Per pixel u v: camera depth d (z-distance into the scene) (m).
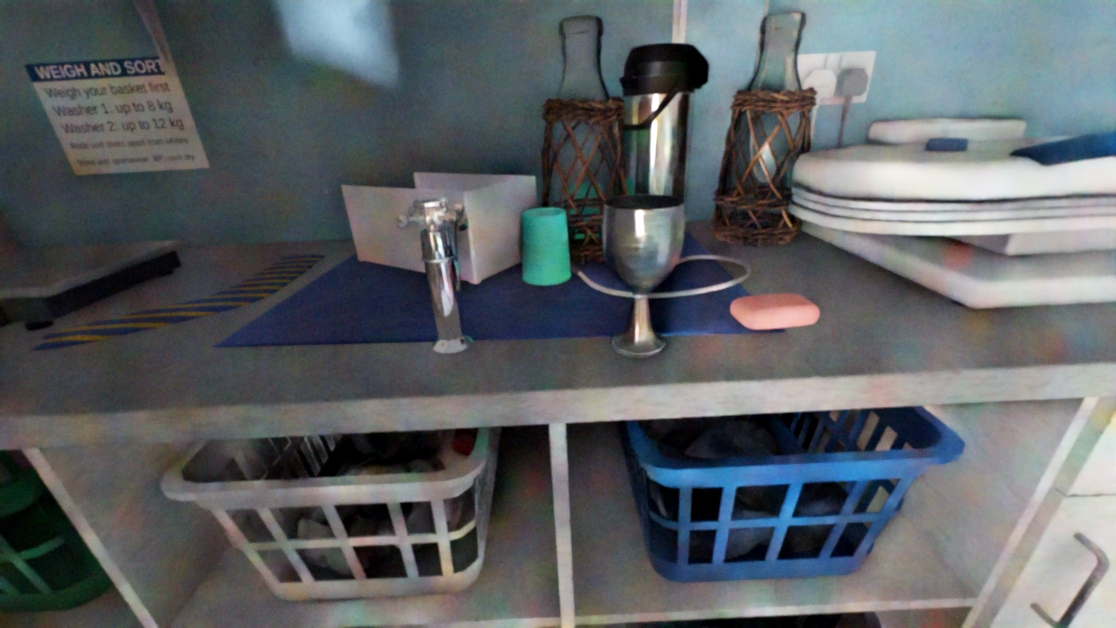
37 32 0.823
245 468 0.644
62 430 0.418
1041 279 0.486
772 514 0.646
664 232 0.390
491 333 0.519
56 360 0.512
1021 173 0.457
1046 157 0.446
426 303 0.613
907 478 0.534
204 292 0.704
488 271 0.690
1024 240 0.543
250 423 0.418
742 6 0.823
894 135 0.732
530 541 0.718
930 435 0.550
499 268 0.711
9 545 0.568
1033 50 0.859
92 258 0.711
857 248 0.673
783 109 0.675
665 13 0.826
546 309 0.574
